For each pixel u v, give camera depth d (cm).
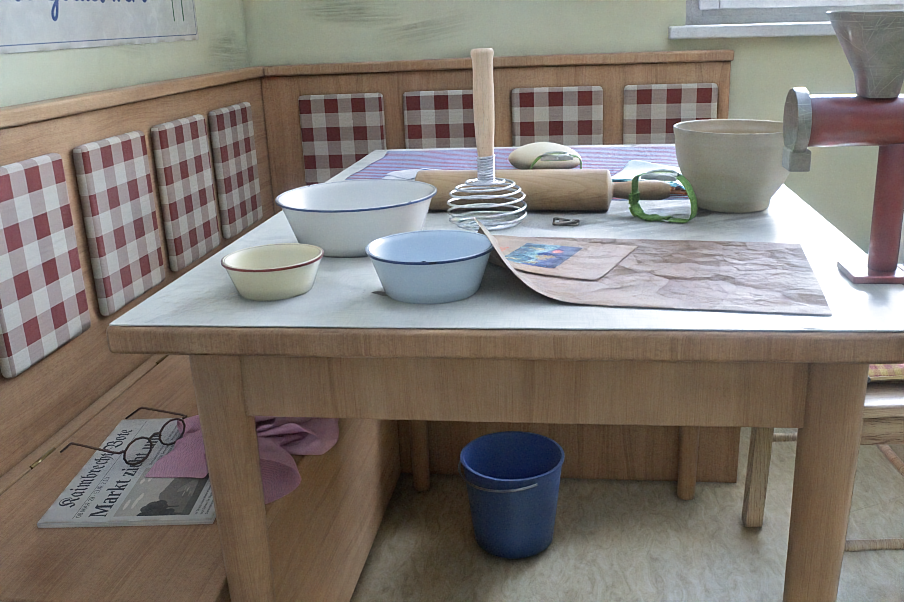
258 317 78.8
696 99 203.1
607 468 196.0
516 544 167.6
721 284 81.9
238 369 85.0
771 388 78.2
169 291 88.0
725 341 70.7
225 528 89.9
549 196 113.7
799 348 70.0
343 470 154.4
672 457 192.9
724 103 204.5
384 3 212.3
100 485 115.4
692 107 203.8
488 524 167.8
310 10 215.3
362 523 167.9
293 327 76.4
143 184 155.9
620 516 182.1
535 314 76.3
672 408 80.2
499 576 164.2
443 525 181.9
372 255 80.3
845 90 203.5
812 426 77.9
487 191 104.7
